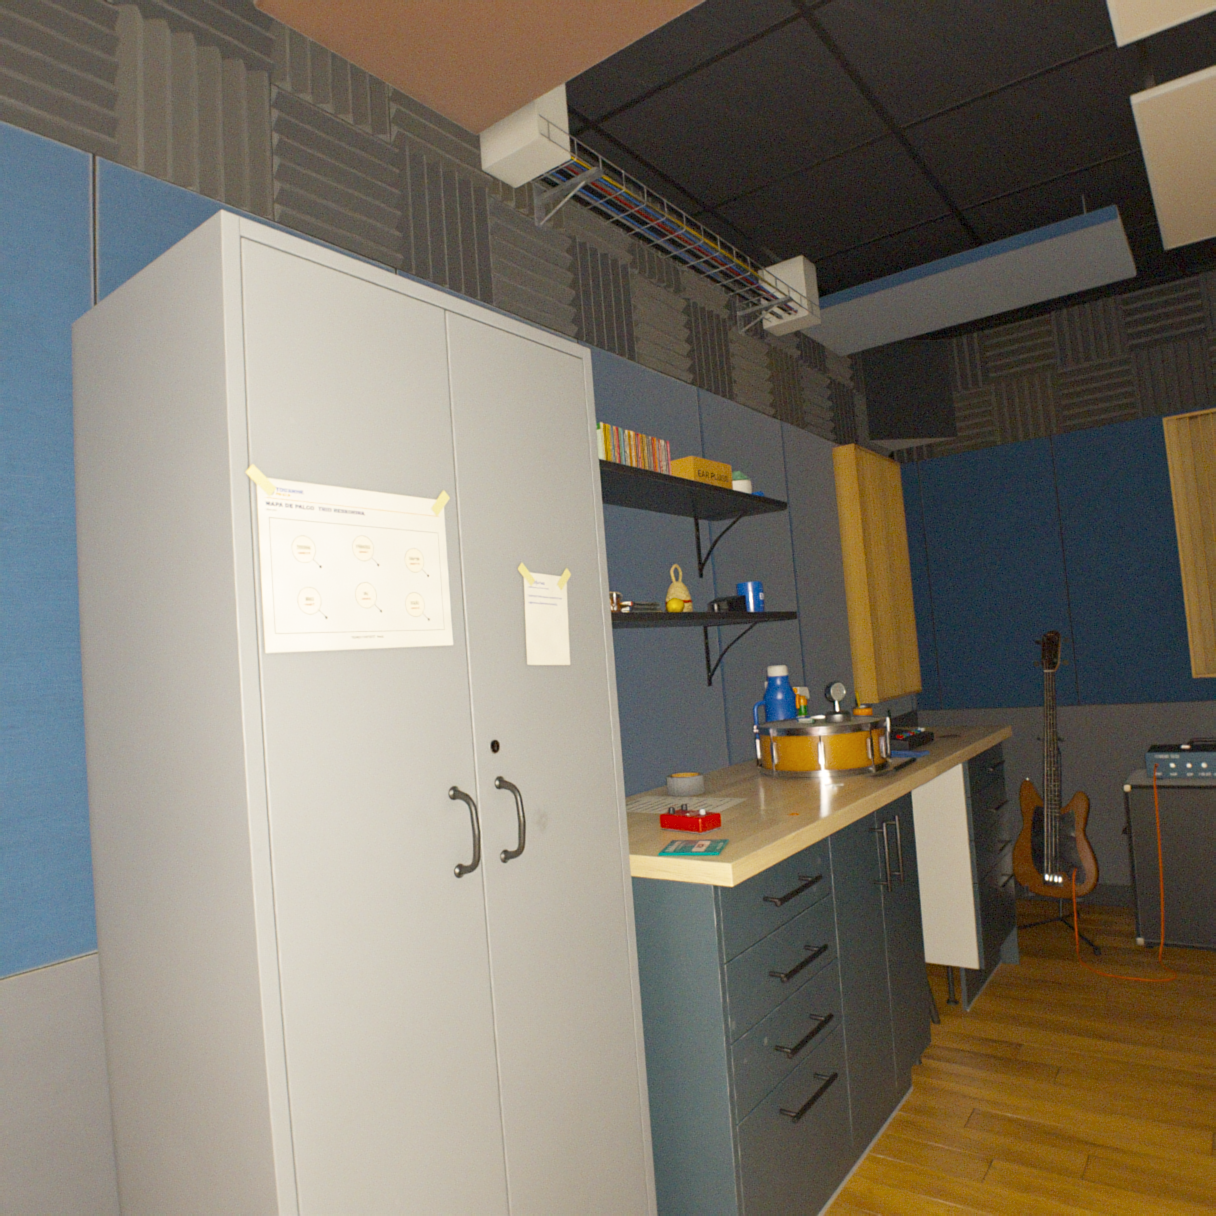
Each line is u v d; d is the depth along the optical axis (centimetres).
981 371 408.4
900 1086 229.1
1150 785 318.8
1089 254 295.7
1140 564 368.3
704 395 284.3
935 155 255.0
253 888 96.4
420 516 121.2
